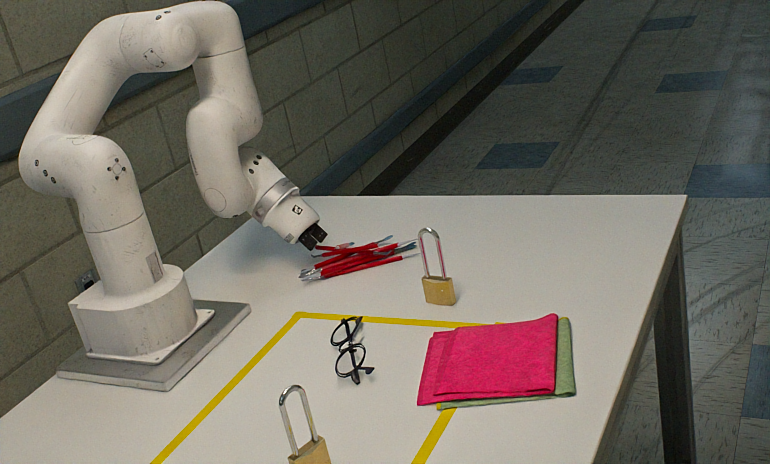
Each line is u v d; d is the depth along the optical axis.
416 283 1.195
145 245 1.106
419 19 3.989
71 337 2.207
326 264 1.267
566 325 1.007
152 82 2.414
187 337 1.147
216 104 1.201
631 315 1.016
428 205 1.436
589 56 5.056
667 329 1.343
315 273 1.267
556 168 3.605
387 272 1.243
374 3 3.605
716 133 3.602
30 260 2.095
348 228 1.416
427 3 4.064
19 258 2.063
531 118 4.252
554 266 1.160
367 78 3.561
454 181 3.701
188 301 1.154
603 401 0.882
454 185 3.660
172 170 2.535
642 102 4.138
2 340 2.025
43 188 1.102
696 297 2.506
